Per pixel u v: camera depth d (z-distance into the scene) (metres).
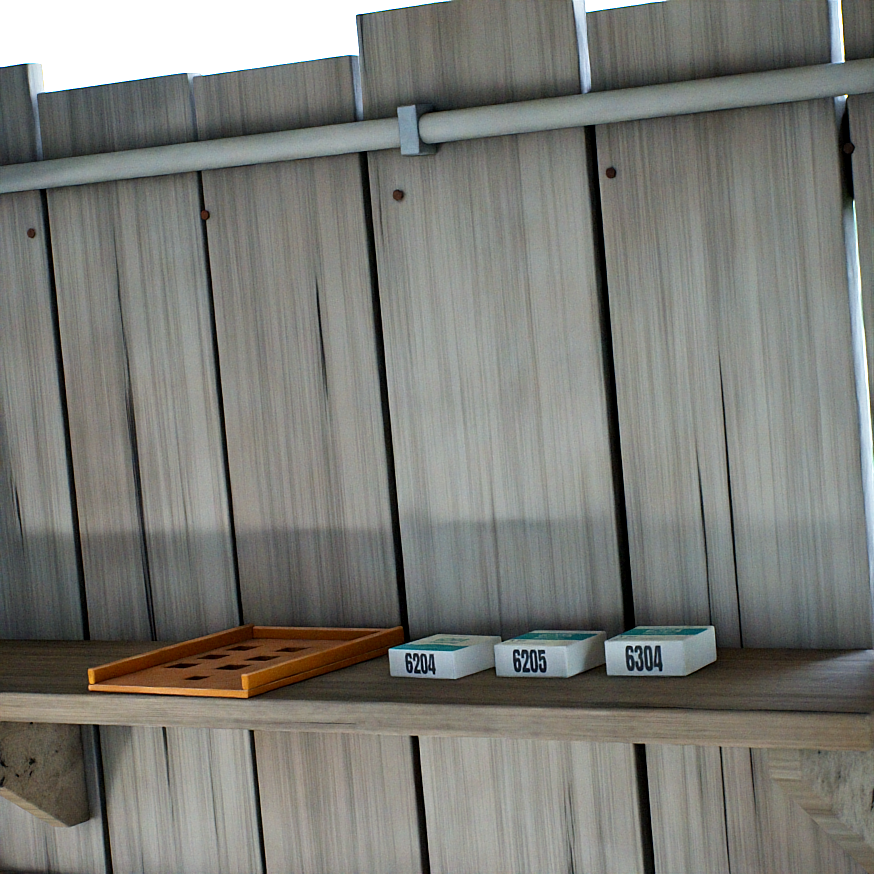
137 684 1.746
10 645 2.034
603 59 1.721
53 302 2.014
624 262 1.730
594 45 1.723
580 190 1.743
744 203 1.677
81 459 2.012
